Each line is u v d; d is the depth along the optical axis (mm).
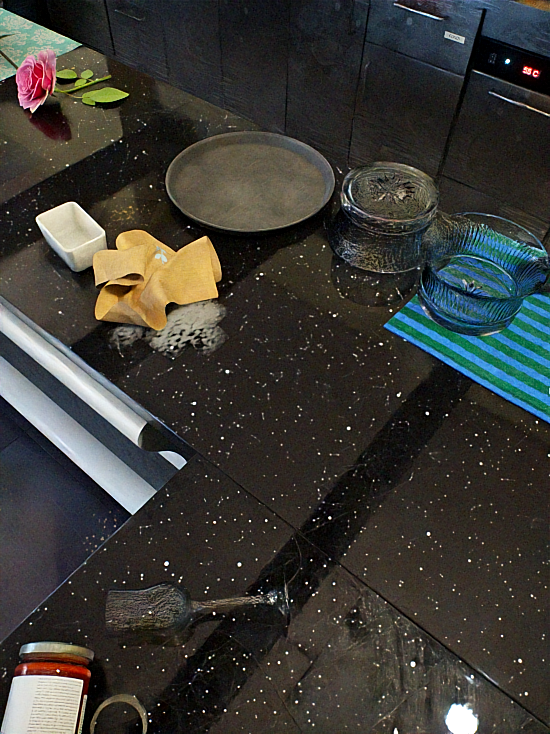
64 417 1396
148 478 1259
